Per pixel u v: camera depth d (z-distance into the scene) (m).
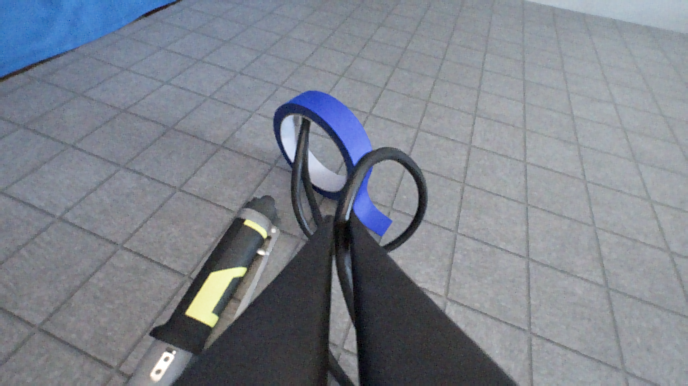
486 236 0.264
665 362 0.211
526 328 0.217
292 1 0.557
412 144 0.333
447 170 0.312
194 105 0.343
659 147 0.367
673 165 0.347
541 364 0.202
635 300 0.238
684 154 0.362
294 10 0.533
